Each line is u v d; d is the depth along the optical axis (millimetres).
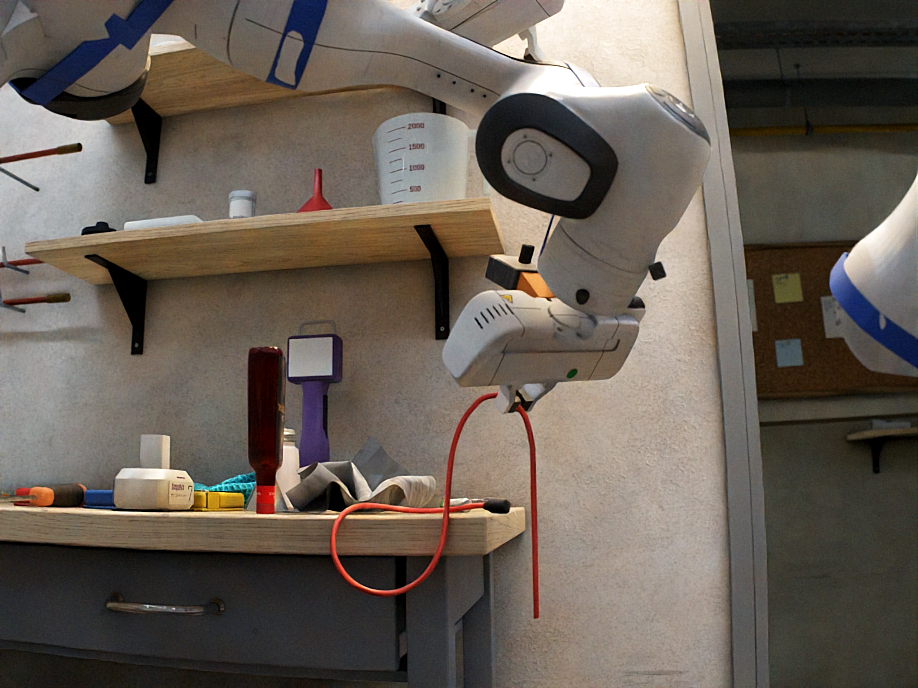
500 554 1255
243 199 1313
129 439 1394
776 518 2770
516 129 585
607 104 586
